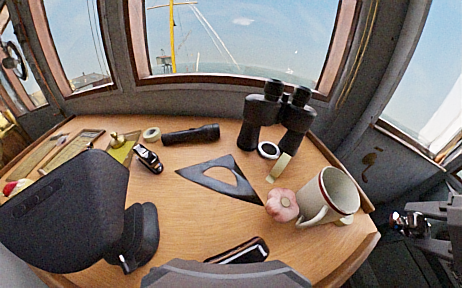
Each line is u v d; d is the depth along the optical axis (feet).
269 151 0.861
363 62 0.643
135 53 0.798
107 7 0.374
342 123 1.208
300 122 0.642
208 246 0.345
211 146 0.901
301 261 0.259
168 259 0.264
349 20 0.439
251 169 0.739
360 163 1.098
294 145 0.777
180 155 0.789
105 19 0.442
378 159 0.870
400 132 0.568
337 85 0.906
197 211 0.482
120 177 0.265
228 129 1.120
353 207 0.250
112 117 1.185
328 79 0.969
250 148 0.851
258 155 0.853
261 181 0.661
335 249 0.253
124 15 0.489
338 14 0.522
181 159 0.759
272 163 0.790
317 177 0.404
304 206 0.410
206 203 0.525
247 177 0.684
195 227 0.413
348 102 1.019
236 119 1.304
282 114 0.724
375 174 0.980
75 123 0.963
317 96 1.047
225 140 0.977
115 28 0.557
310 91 0.531
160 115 1.278
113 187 0.211
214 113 1.301
